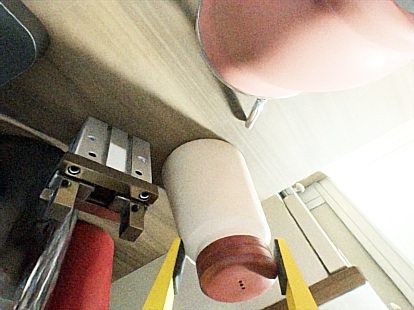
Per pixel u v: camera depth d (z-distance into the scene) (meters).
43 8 0.168
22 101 0.192
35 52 0.154
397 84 0.235
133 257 0.283
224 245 0.154
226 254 0.149
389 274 0.889
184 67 0.199
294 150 0.251
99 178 0.160
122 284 0.458
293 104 0.228
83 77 0.191
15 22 0.145
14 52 0.152
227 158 0.212
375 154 1.261
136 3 0.175
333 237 1.079
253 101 0.221
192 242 0.170
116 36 0.182
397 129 1.212
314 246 0.347
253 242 0.157
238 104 0.220
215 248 0.155
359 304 0.306
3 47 0.150
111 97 0.201
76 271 0.209
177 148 0.227
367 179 1.330
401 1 0.075
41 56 0.171
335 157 0.263
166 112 0.213
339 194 1.187
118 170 0.171
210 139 0.228
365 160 1.269
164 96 0.207
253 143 0.240
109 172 0.164
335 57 0.103
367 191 1.371
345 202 1.148
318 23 0.095
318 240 0.350
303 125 0.239
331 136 0.250
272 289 0.333
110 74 0.193
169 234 0.276
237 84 0.171
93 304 0.198
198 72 0.202
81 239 0.234
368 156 1.260
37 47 0.155
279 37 0.104
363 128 0.251
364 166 1.283
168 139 0.225
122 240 0.270
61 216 0.142
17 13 0.150
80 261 0.217
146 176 0.182
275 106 0.226
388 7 0.075
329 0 0.080
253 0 0.102
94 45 0.182
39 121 0.201
